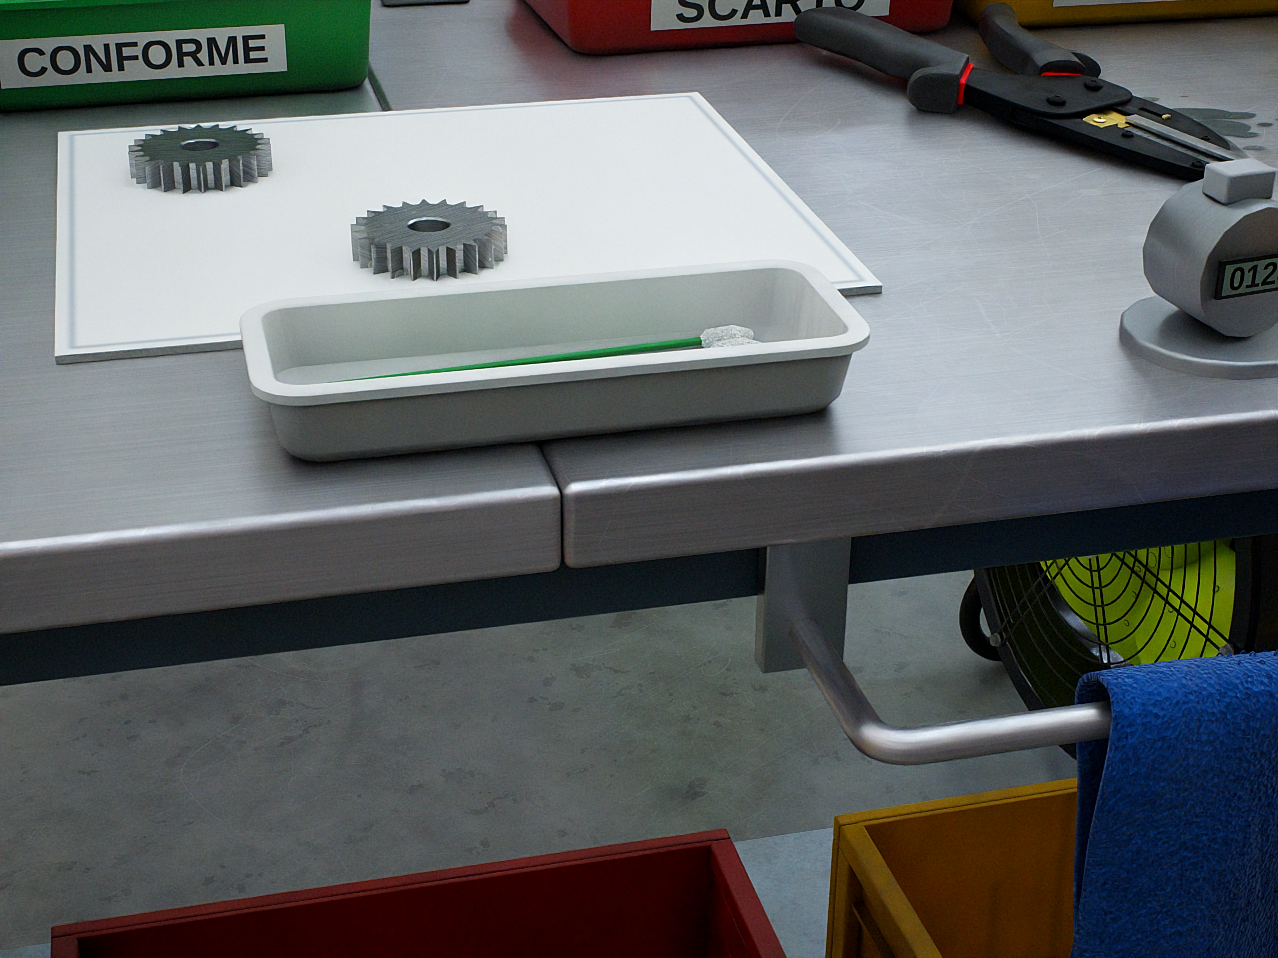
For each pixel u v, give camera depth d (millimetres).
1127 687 643
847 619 2262
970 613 2119
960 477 651
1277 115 971
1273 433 674
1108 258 797
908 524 654
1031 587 2046
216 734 2050
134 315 728
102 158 887
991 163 902
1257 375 694
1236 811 660
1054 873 1306
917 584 2333
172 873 1851
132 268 769
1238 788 656
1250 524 737
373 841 1896
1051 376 695
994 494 657
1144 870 664
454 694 2119
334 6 967
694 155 898
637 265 777
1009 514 662
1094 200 859
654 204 839
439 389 616
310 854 1877
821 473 637
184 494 612
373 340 678
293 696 2113
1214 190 694
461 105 974
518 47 1068
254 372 619
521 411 632
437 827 1916
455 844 1893
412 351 683
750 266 703
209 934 1167
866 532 652
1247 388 688
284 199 841
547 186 858
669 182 865
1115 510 719
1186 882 668
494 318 686
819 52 1065
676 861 1227
